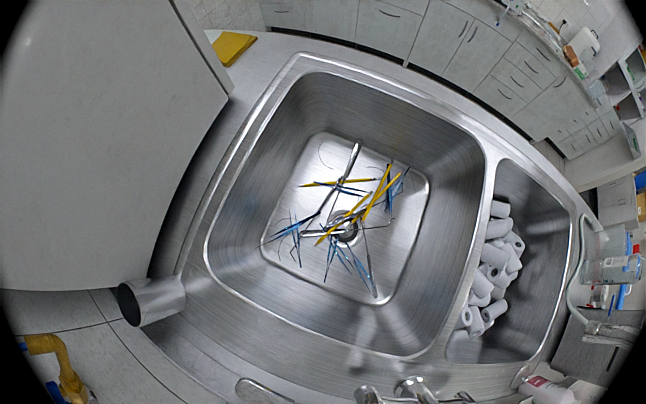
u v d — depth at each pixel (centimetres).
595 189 105.6
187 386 12.0
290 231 42.6
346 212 45.1
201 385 13.3
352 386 18.4
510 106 110.6
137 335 14.0
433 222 38.2
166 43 13.4
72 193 8.1
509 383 14.2
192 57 17.8
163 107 17.4
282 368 19.4
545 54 55.3
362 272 41.6
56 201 6.1
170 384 10.6
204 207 25.3
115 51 8.3
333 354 20.1
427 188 46.3
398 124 36.0
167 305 17.3
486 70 100.2
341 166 48.1
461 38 91.2
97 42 5.9
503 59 83.3
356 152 45.9
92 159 10.1
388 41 125.0
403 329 27.1
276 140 34.1
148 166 18.2
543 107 86.4
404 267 41.3
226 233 28.9
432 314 24.1
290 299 28.4
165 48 13.6
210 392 13.3
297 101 35.4
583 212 23.0
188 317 20.8
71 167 7.7
